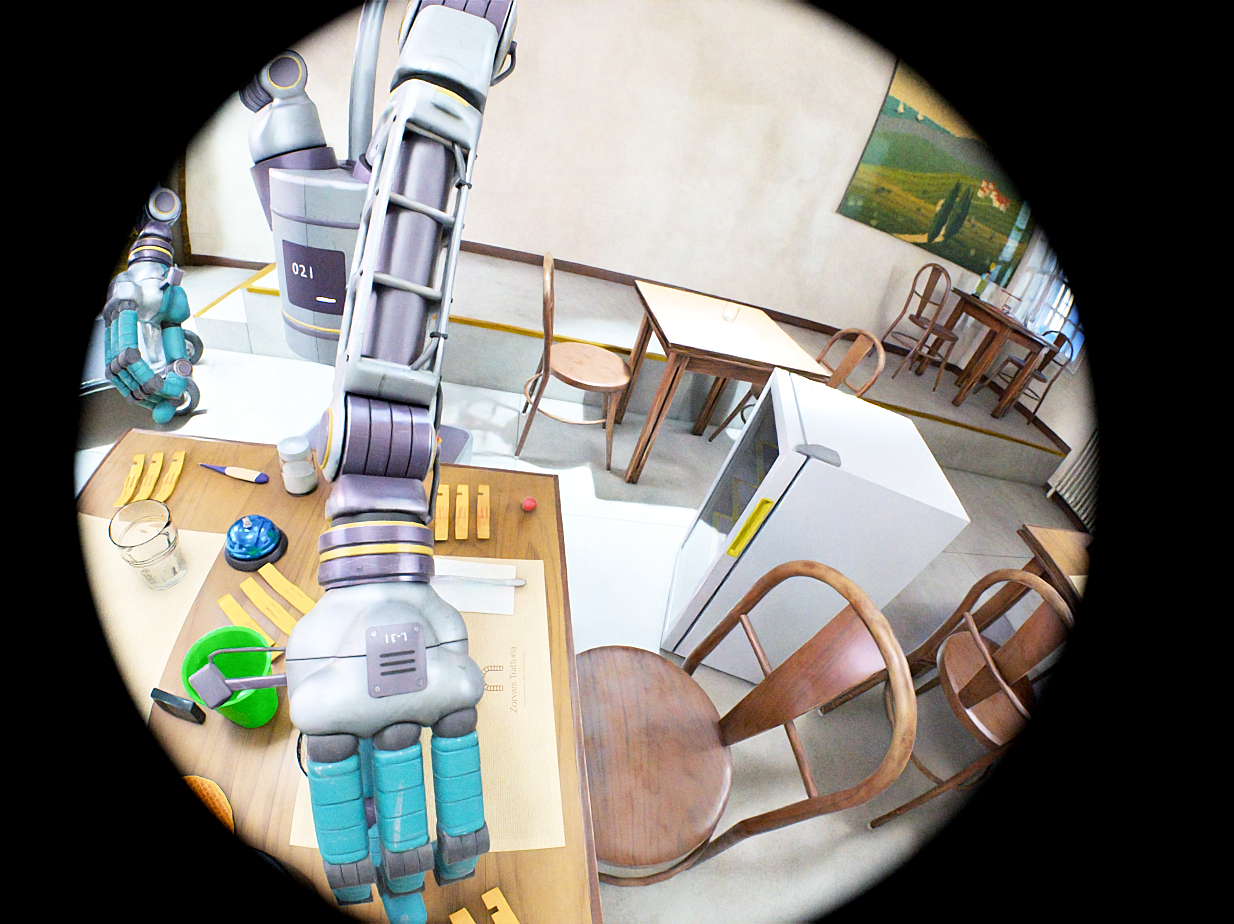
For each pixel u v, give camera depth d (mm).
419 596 306
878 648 591
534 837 411
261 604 521
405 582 303
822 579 704
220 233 2824
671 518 1977
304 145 807
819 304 3564
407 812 237
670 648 1432
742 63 2467
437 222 352
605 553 1727
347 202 797
